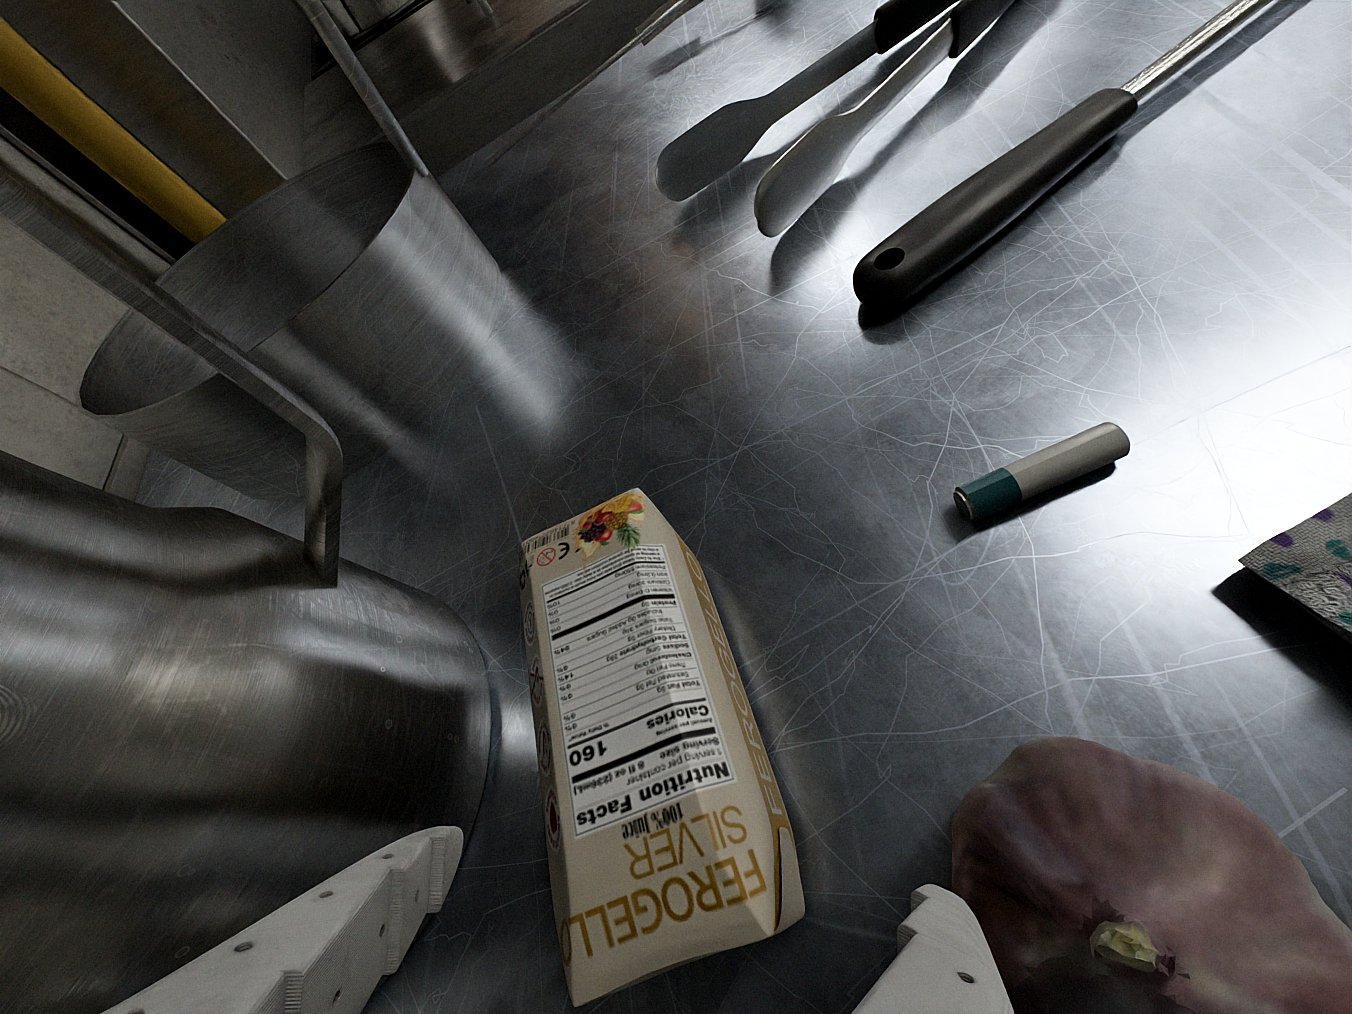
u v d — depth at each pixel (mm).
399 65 669
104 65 436
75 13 413
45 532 98
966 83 259
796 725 140
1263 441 136
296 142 631
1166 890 75
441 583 209
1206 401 146
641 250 282
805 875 123
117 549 107
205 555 122
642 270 272
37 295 369
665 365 229
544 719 122
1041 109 230
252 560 127
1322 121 178
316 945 63
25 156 434
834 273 222
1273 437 136
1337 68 187
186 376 326
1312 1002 66
